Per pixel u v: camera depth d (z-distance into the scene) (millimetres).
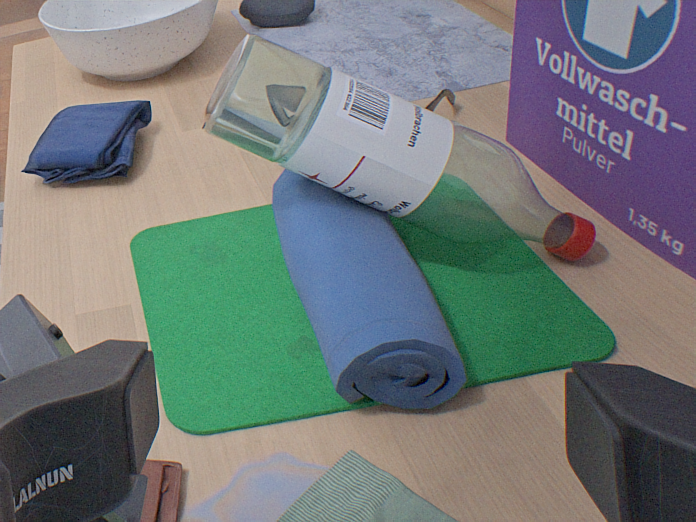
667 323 430
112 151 723
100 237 639
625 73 462
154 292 554
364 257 453
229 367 475
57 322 557
